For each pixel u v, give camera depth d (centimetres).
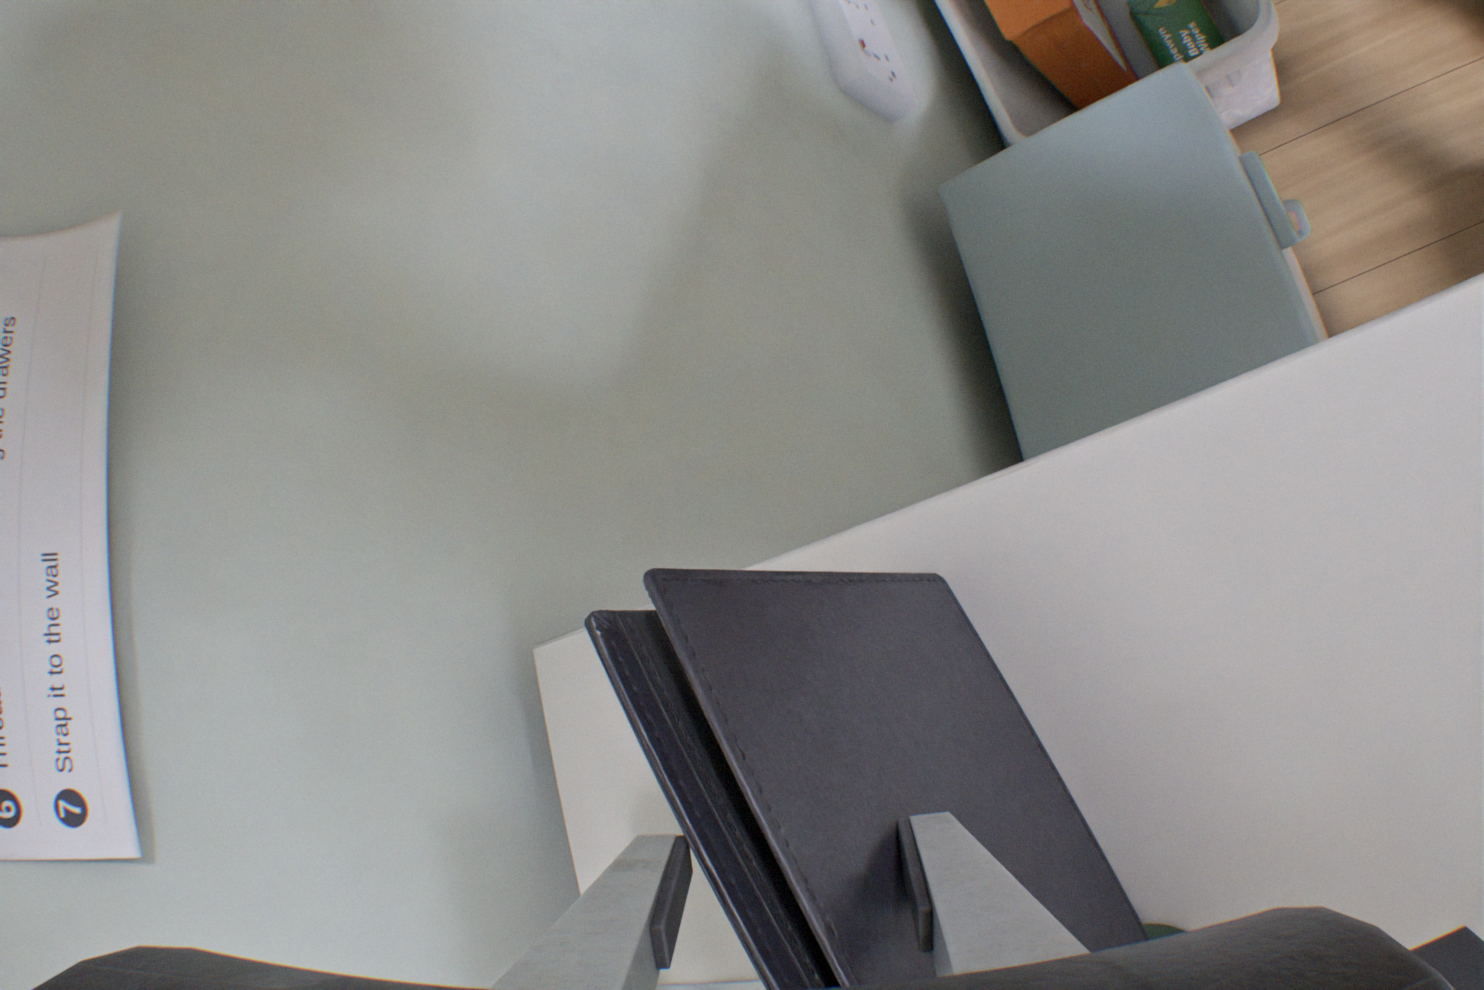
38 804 19.8
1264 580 16.9
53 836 19.8
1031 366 68.4
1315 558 16.2
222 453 28.8
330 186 35.3
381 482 33.5
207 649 26.3
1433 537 14.4
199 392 28.6
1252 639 17.0
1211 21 93.4
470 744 32.8
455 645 33.8
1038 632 20.4
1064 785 19.4
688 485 46.2
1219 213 58.1
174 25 30.4
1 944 17.1
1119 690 19.0
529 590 37.2
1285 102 91.7
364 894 27.5
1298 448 16.5
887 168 77.9
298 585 29.7
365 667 30.7
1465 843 13.0
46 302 23.6
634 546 42.3
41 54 24.9
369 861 28.1
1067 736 19.7
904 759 16.3
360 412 33.7
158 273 28.2
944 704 18.4
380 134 38.1
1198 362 59.3
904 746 16.6
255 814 25.7
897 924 13.3
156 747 23.8
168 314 28.2
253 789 25.9
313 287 33.5
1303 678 16.1
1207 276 58.8
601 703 30.3
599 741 30.3
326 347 33.3
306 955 25.0
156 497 26.4
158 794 23.3
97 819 20.9
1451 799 13.4
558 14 50.7
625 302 47.0
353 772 28.9
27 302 23.3
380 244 36.6
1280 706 16.4
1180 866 17.5
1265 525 17.0
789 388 55.3
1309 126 89.8
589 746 30.7
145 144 28.6
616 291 46.8
